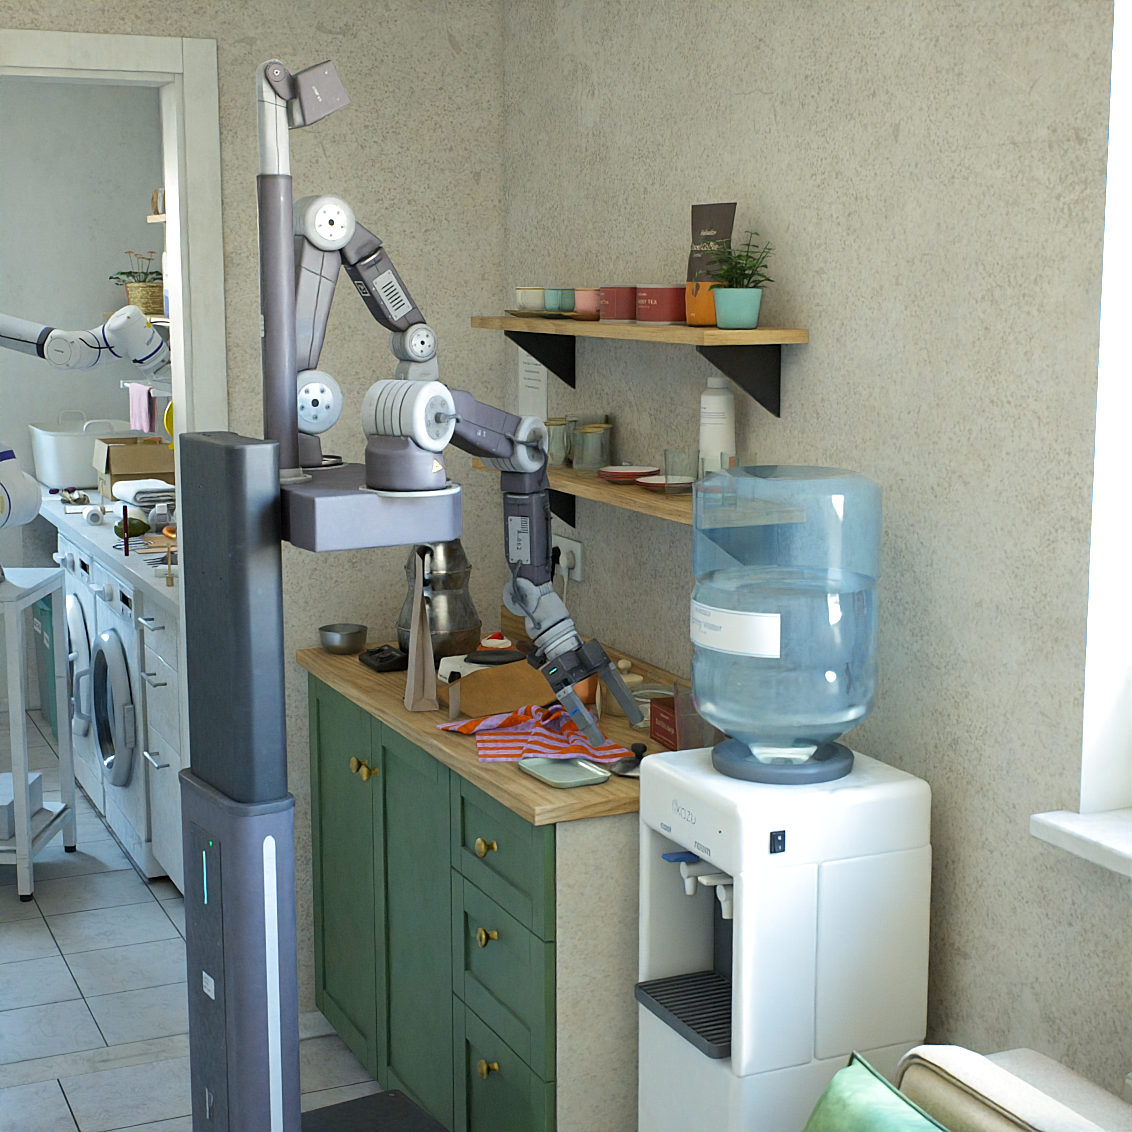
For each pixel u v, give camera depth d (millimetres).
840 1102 2040
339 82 2700
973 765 2596
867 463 2789
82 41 3590
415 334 3050
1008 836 2534
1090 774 2392
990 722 2554
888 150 2686
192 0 3677
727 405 3070
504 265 4028
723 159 3126
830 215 2837
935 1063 2111
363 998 3741
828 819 2524
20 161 6837
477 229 3993
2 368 6916
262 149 2703
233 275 3789
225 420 3813
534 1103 2912
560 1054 2868
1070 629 2387
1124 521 2355
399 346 3063
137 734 5073
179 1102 3766
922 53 2595
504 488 2954
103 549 5199
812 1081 2577
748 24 3022
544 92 3776
